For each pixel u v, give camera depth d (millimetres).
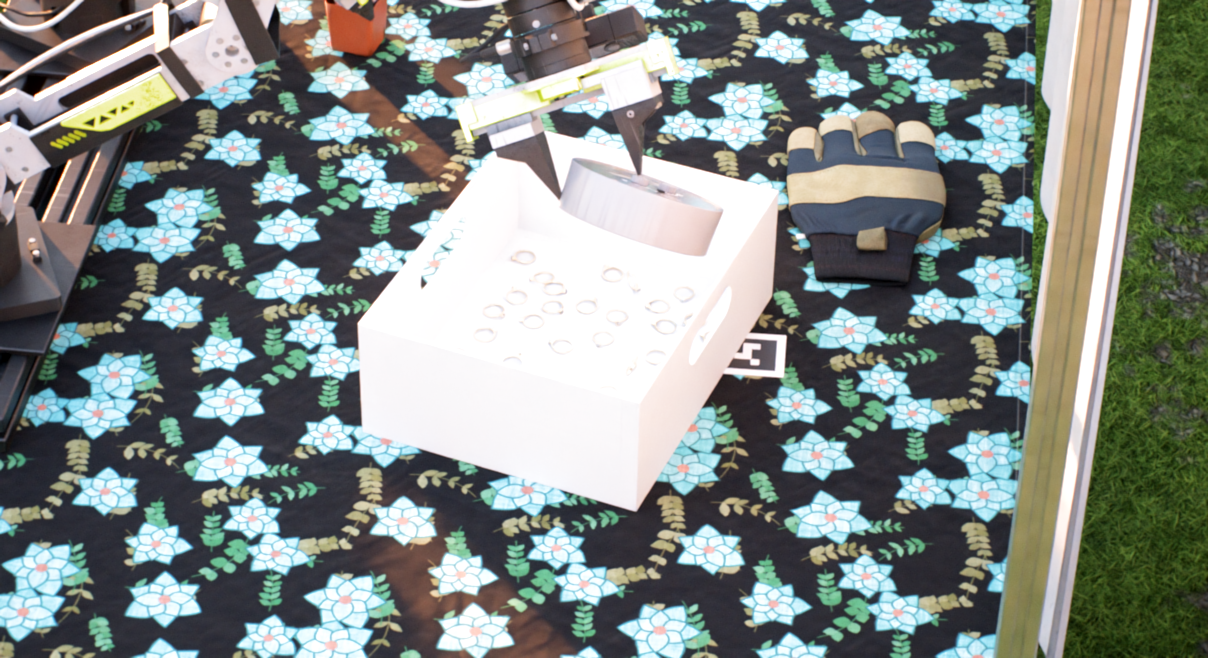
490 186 2779
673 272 2828
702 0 3199
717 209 2596
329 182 2935
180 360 2721
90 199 2840
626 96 2557
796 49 3130
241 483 2594
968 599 2498
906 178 2906
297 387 2695
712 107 3045
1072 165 1990
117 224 2878
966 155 2989
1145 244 4119
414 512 2570
